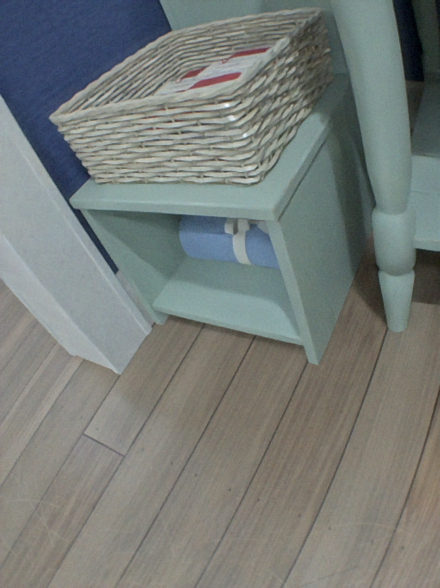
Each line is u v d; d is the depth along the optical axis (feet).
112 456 2.222
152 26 2.299
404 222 1.611
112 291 2.419
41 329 3.137
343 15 1.053
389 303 2.010
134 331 2.634
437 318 2.148
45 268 1.999
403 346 2.115
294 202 1.618
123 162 1.782
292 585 1.524
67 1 1.743
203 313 2.446
